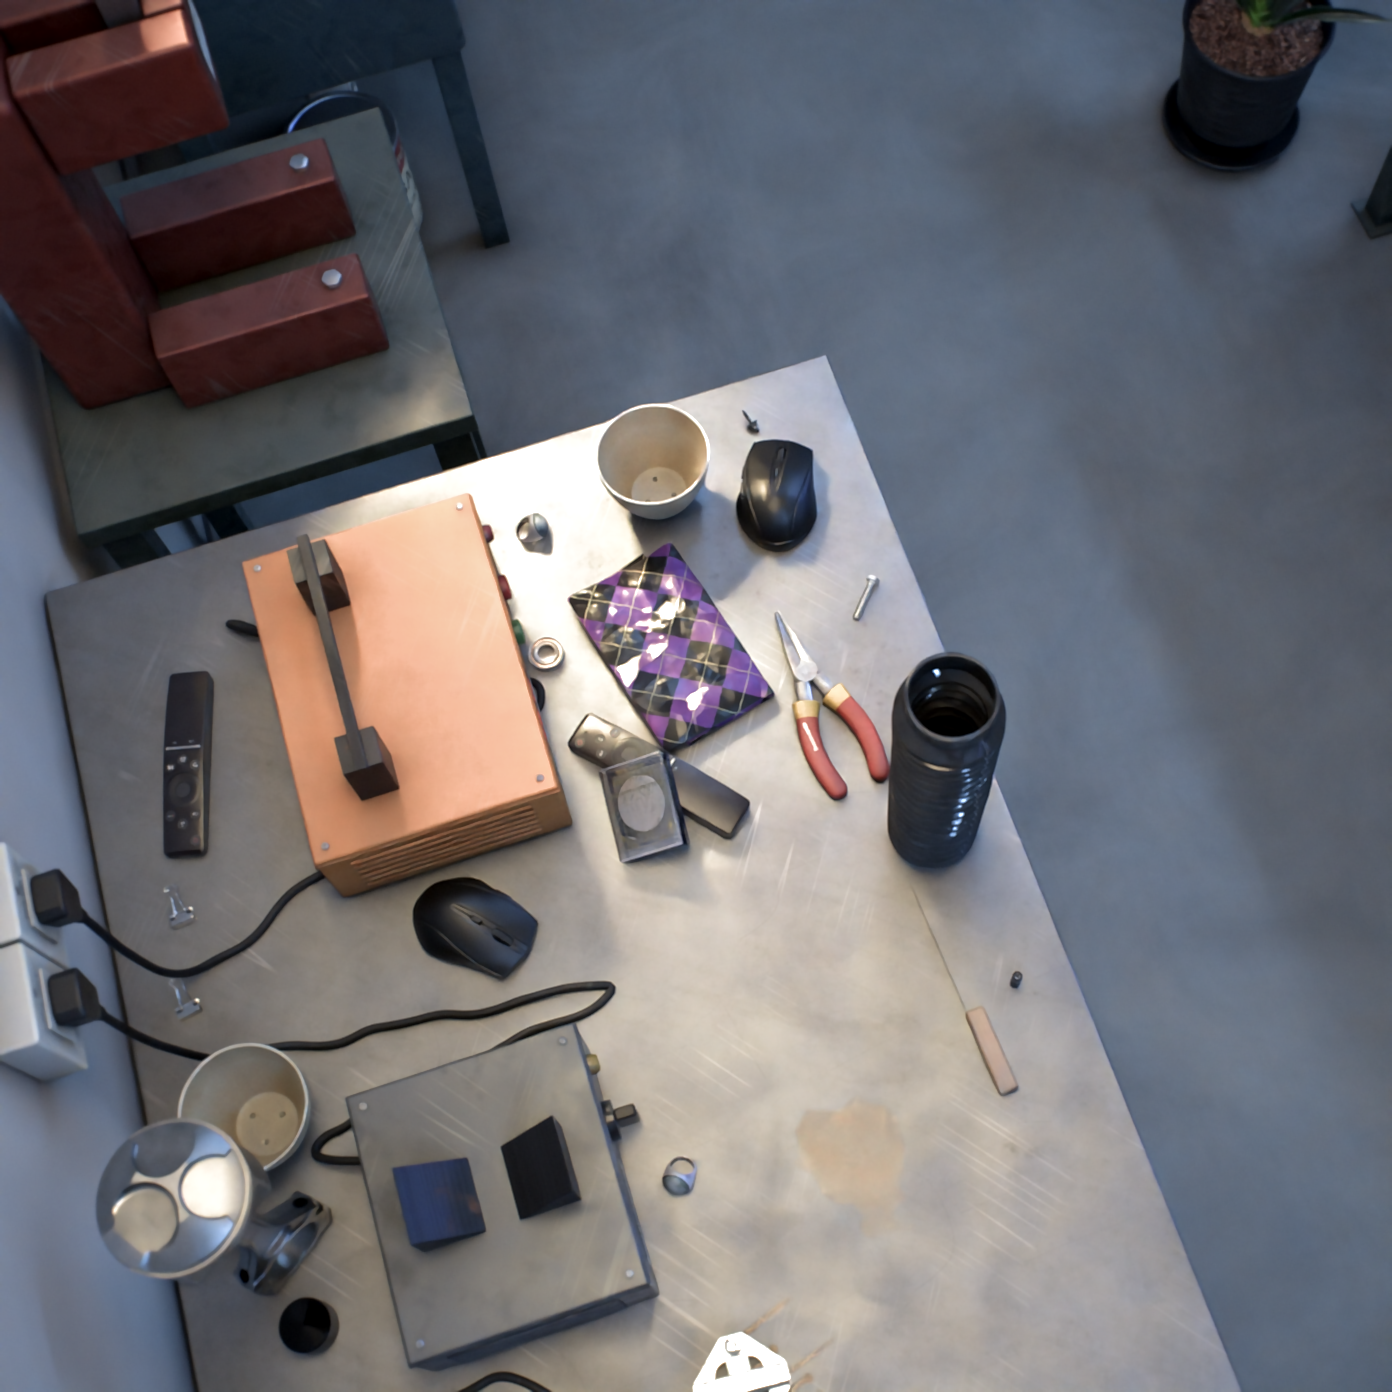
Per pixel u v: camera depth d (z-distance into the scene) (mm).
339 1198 1416
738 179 2838
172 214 1766
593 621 1567
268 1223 1297
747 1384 1325
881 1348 1353
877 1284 1370
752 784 1525
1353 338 2671
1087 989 2334
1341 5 2900
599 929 1485
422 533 1517
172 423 1783
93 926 1318
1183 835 2403
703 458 1589
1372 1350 2155
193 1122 1155
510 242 2817
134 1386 1257
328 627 1412
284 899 1503
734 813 1497
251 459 1763
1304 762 2432
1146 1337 1346
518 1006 1465
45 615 1628
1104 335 2696
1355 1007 2307
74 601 1625
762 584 1594
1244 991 2322
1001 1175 1395
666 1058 1443
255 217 1786
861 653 1564
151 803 1548
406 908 1501
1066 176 2806
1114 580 2547
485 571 1501
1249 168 2793
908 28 2931
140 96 1471
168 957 1496
